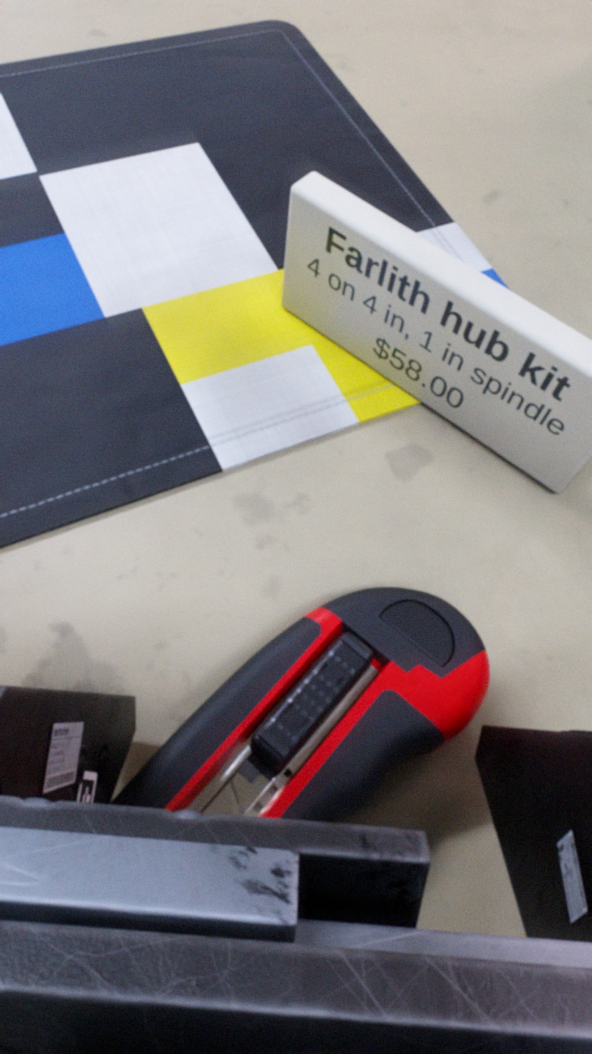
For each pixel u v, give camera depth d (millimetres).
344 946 70
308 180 220
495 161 318
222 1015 59
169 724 190
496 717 199
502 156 320
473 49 360
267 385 245
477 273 207
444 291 206
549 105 342
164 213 281
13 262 262
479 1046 60
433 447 241
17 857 70
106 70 322
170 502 222
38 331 248
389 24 365
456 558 221
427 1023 59
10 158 289
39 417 231
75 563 210
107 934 63
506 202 305
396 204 296
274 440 234
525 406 215
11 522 212
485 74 350
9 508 214
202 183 292
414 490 232
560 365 197
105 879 68
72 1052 62
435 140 322
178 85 322
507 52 361
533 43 368
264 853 72
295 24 357
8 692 96
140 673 196
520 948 71
